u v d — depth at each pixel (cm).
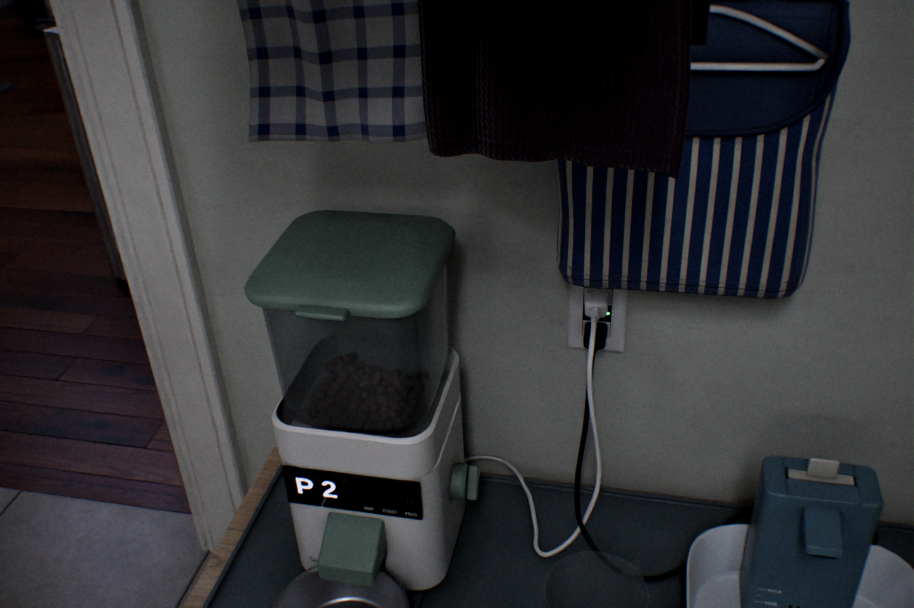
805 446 111.1
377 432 96.2
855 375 104.2
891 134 88.8
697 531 110.7
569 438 118.9
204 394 127.1
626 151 64.2
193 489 139.7
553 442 119.9
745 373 107.4
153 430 174.1
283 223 110.8
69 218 256.0
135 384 187.1
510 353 113.6
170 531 151.3
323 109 78.0
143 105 103.8
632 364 110.3
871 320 100.0
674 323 105.9
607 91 61.9
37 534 152.2
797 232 87.0
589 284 96.9
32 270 231.1
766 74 85.9
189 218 113.6
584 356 111.3
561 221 94.0
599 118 62.8
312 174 106.1
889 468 110.0
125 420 177.1
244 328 121.3
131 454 168.4
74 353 197.9
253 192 109.3
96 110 106.6
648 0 58.6
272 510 117.4
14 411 181.3
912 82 85.8
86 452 169.6
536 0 59.2
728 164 84.6
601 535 111.0
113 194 112.7
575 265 95.3
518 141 64.3
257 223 111.6
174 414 131.4
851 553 89.8
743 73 86.2
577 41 60.3
